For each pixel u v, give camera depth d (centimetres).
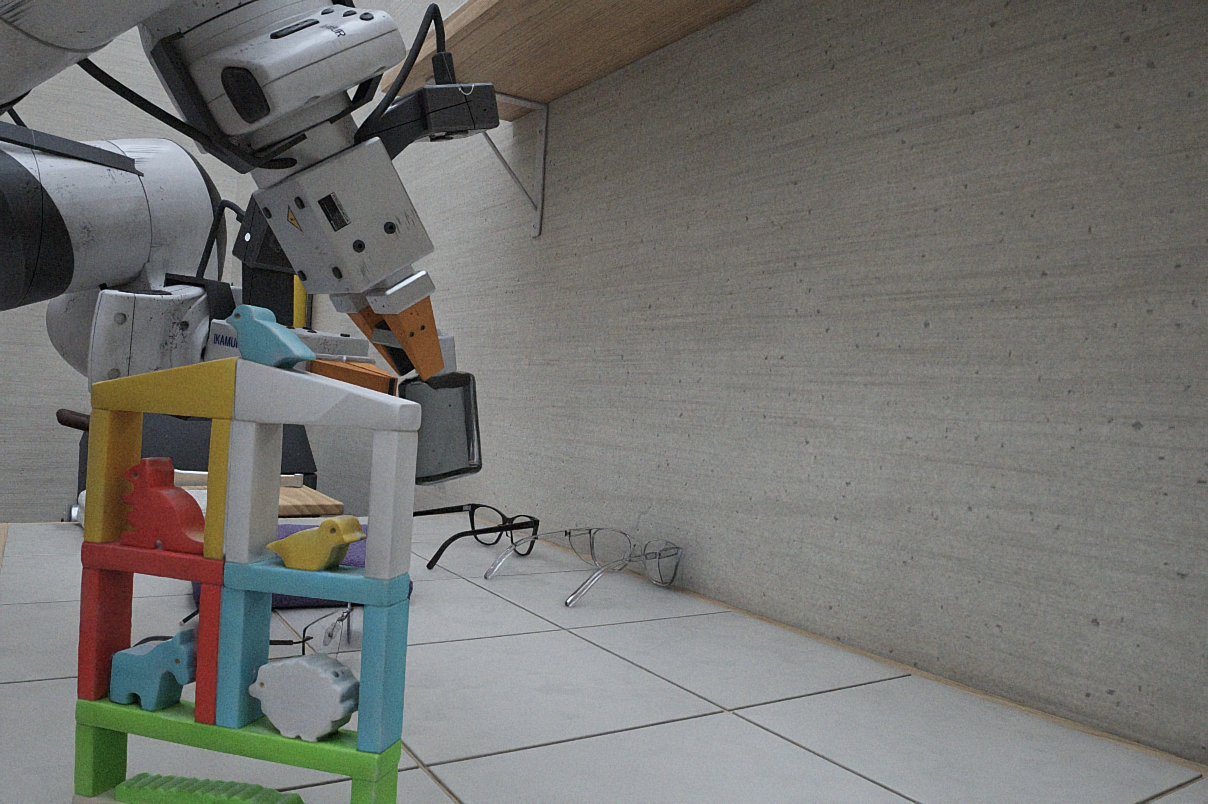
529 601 80.5
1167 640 52.5
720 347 88.9
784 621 79.7
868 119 74.0
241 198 306.7
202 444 147.4
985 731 53.3
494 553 102.9
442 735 48.3
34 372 284.1
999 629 62.0
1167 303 53.4
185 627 65.2
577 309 112.4
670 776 44.8
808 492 78.0
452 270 146.6
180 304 54.1
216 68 36.5
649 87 101.3
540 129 121.7
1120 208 56.1
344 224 41.0
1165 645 52.6
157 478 36.4
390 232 42.2
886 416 71.2
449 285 147.3
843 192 76.1
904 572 69.0
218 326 52.8
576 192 114.0
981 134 64.9
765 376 83.2
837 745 50.1
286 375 34.1
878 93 73.2
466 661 61.8
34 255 50.8
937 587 66.4
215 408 34.9
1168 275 53.4
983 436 63.8
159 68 38.4
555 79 111.1
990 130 64.3
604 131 109.0
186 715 35.5
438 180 153.7
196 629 36.0
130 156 56.6
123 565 35.8
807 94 80.2
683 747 48.7
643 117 102.0
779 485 81.0
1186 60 52.9
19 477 282.8
